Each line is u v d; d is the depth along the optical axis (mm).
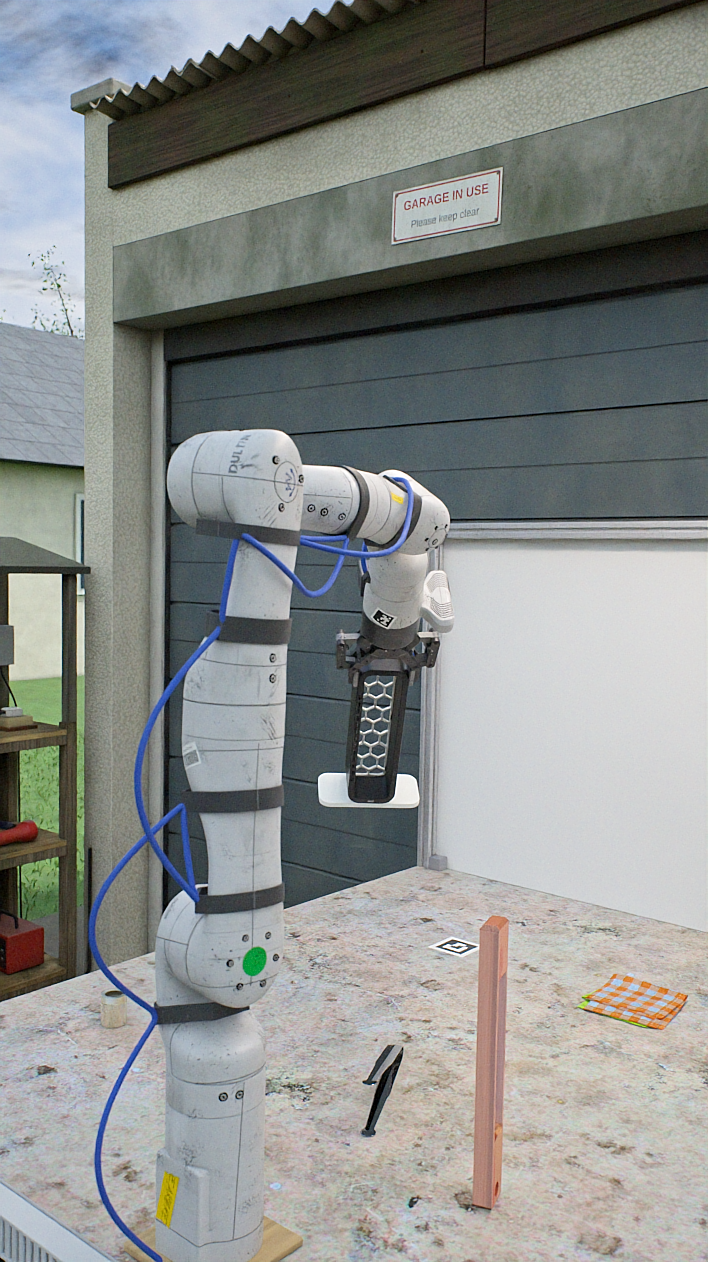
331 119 2670
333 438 2938
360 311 2828
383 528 1156
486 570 2205
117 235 3212
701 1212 1095
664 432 2344
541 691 2133
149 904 3480
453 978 1695
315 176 2716
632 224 2222
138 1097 1304
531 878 2166
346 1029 1503
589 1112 1289
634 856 2018
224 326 3149
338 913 1997
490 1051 1075
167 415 3340
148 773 3455
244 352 3166
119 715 3351
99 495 3320
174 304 3067
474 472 2656
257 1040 994
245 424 3148
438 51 2442
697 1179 1154
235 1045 978
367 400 2858
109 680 3329
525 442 2562
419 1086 1344
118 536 3307
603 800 2055
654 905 1996
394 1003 1595
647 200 2169
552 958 1790
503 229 2381
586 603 2061
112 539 3291
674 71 2123
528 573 2141
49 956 3438
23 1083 1334
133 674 3384
